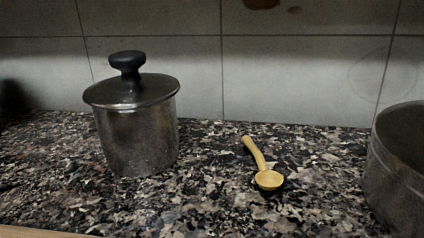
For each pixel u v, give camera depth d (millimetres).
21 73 457
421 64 332
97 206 263
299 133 369
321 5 327
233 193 272
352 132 366
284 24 345
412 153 205
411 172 192
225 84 394
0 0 408
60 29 409
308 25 339
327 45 345
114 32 394
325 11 329
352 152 325
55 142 373
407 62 335
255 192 272
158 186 285
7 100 489
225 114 414
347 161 310
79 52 419
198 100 413
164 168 305
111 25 390
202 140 364
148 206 260
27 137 389
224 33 364
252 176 294
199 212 251
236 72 383
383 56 337
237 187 279
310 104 381
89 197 274
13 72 460
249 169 305
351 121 380
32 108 485
